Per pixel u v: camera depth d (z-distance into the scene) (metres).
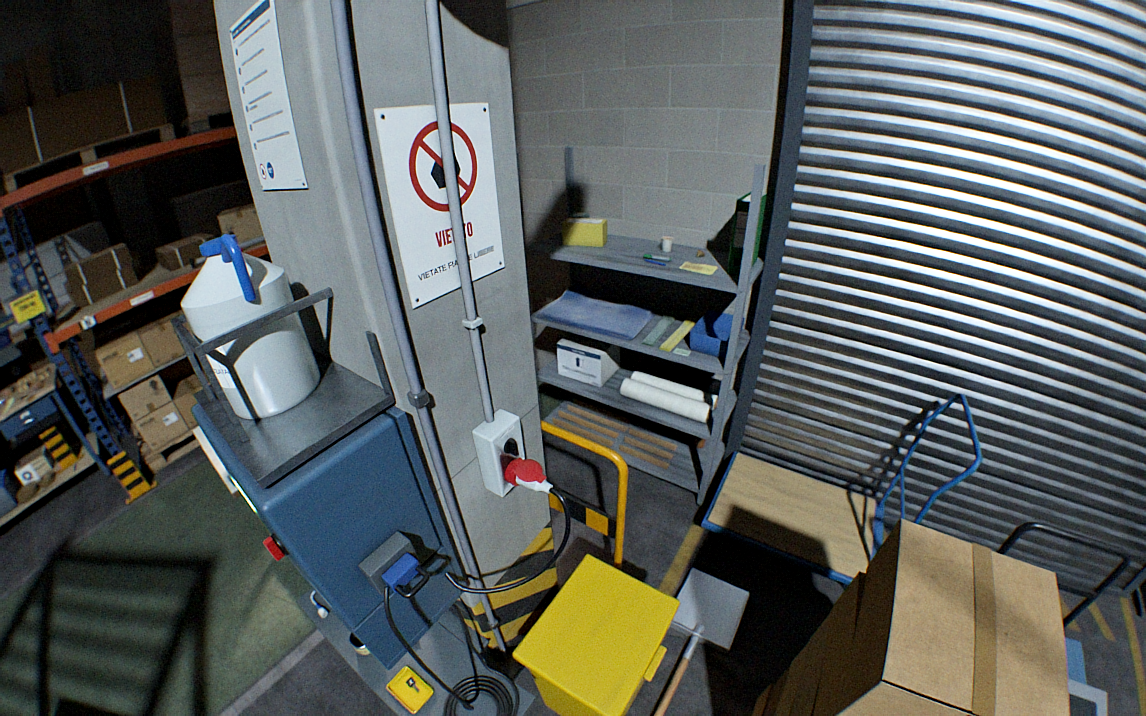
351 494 0.653
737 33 1.557
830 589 1.798
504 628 1.325
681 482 2.321
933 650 0.543
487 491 1.035
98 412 3.137
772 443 2.329
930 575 0.665
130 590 1.679
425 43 0.559
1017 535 0.917
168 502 2.272
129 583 1.714
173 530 2.084
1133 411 1.120
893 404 1.842
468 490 0.967
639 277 2.435
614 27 1.819
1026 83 1.000
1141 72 0.673
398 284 0.662
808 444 2.202
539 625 1.252
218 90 2.267
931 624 0.584
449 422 0.854
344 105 0.494
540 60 2.110
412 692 1.061
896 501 2.022
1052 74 0.921
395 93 0.550
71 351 2.172
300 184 0.575
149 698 1.228
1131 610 1.193
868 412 1.935
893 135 1.389
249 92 0.554
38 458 2.056
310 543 0.600
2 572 1.480
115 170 2.313
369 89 0.515
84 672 1.207
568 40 1.972
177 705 1.244
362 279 0.605
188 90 2.094
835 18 1.297
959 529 1.849
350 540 0.670
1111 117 0.835
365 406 0.678
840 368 1.931
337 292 0.663
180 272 2.453
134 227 3.667
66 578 1.622
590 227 2.111
